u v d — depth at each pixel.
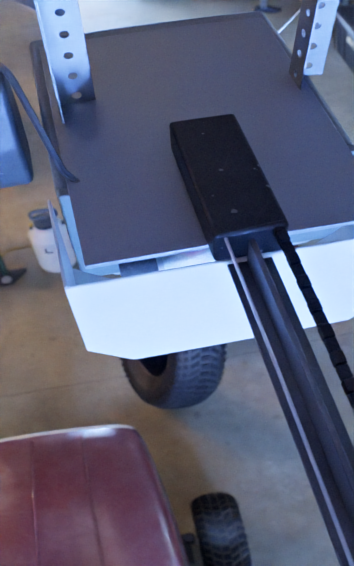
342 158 0.675
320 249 0.618
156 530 1.873
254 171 0.610
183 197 0.647
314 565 2.644
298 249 0.612
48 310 3.442
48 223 3.307
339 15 4.376
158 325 0.678
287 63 0.774
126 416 3.083
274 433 3.016
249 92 0.741
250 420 3.058
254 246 0.574
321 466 0.493
